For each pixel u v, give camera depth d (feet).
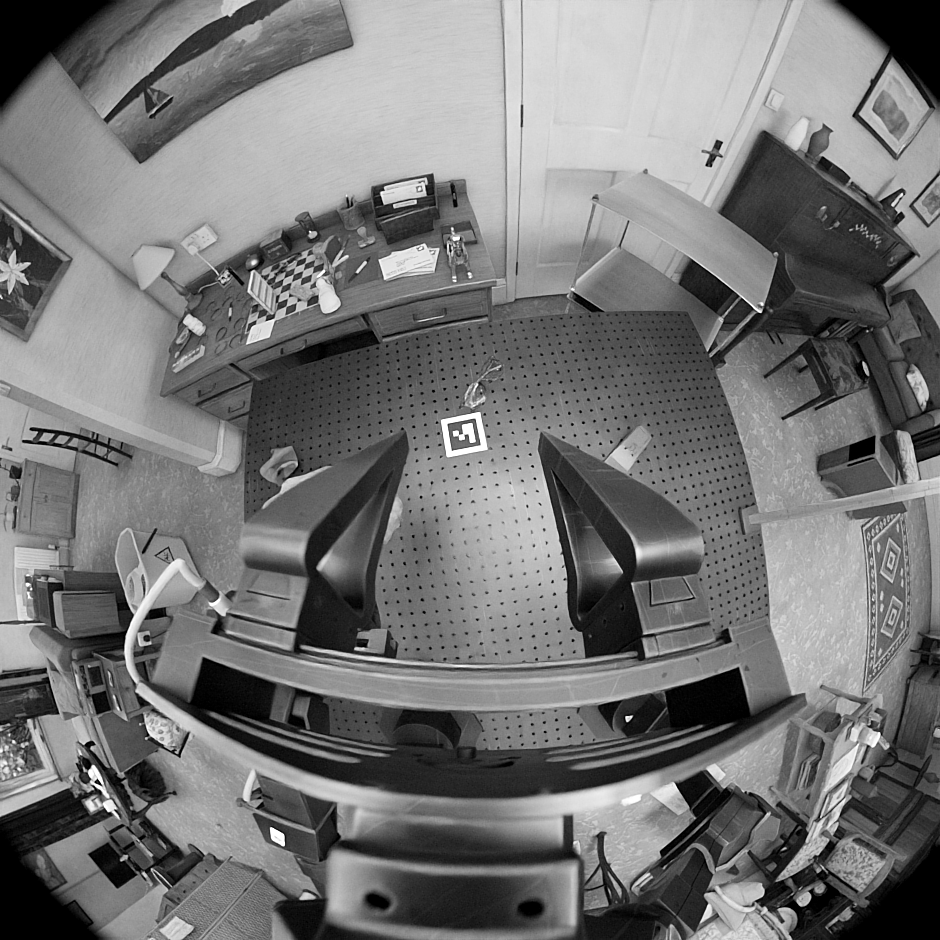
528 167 2.722
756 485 4.229
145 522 5.089
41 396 1.277
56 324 1.284
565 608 1.765
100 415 2.191
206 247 2.623
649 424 1.969
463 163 2.612
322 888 0.310
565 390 2.069
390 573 1.896
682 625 0.168
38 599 2.078
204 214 2.161
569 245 4.117
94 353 1.966
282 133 1.665
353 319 2.827
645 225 2.058
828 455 3.859
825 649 3.238
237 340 2.762
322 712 0.575
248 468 2.150
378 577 1.895
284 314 2.752
